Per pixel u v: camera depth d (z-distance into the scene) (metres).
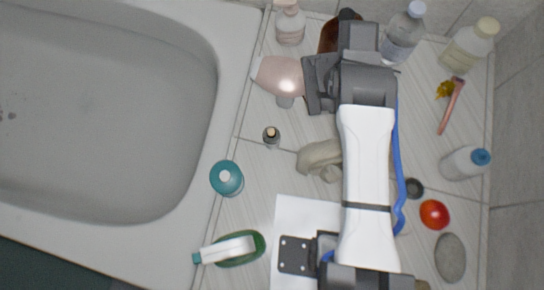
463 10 0.956
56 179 1.510
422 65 1.047
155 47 1.476
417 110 1.005
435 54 1.053
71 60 1.697
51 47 1.724
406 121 0.999
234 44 1.165
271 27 1.143
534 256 0.713
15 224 1.052
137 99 1.595
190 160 1.426
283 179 0.985
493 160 0.932
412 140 0.980
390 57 1.013
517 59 0.916
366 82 0.578
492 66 1.022
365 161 0.538
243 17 1.195
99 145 1.546
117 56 1.637
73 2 1.381
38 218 1.051
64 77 1.676
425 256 0.886
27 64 1.722
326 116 1.029
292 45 1.109
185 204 1.017
